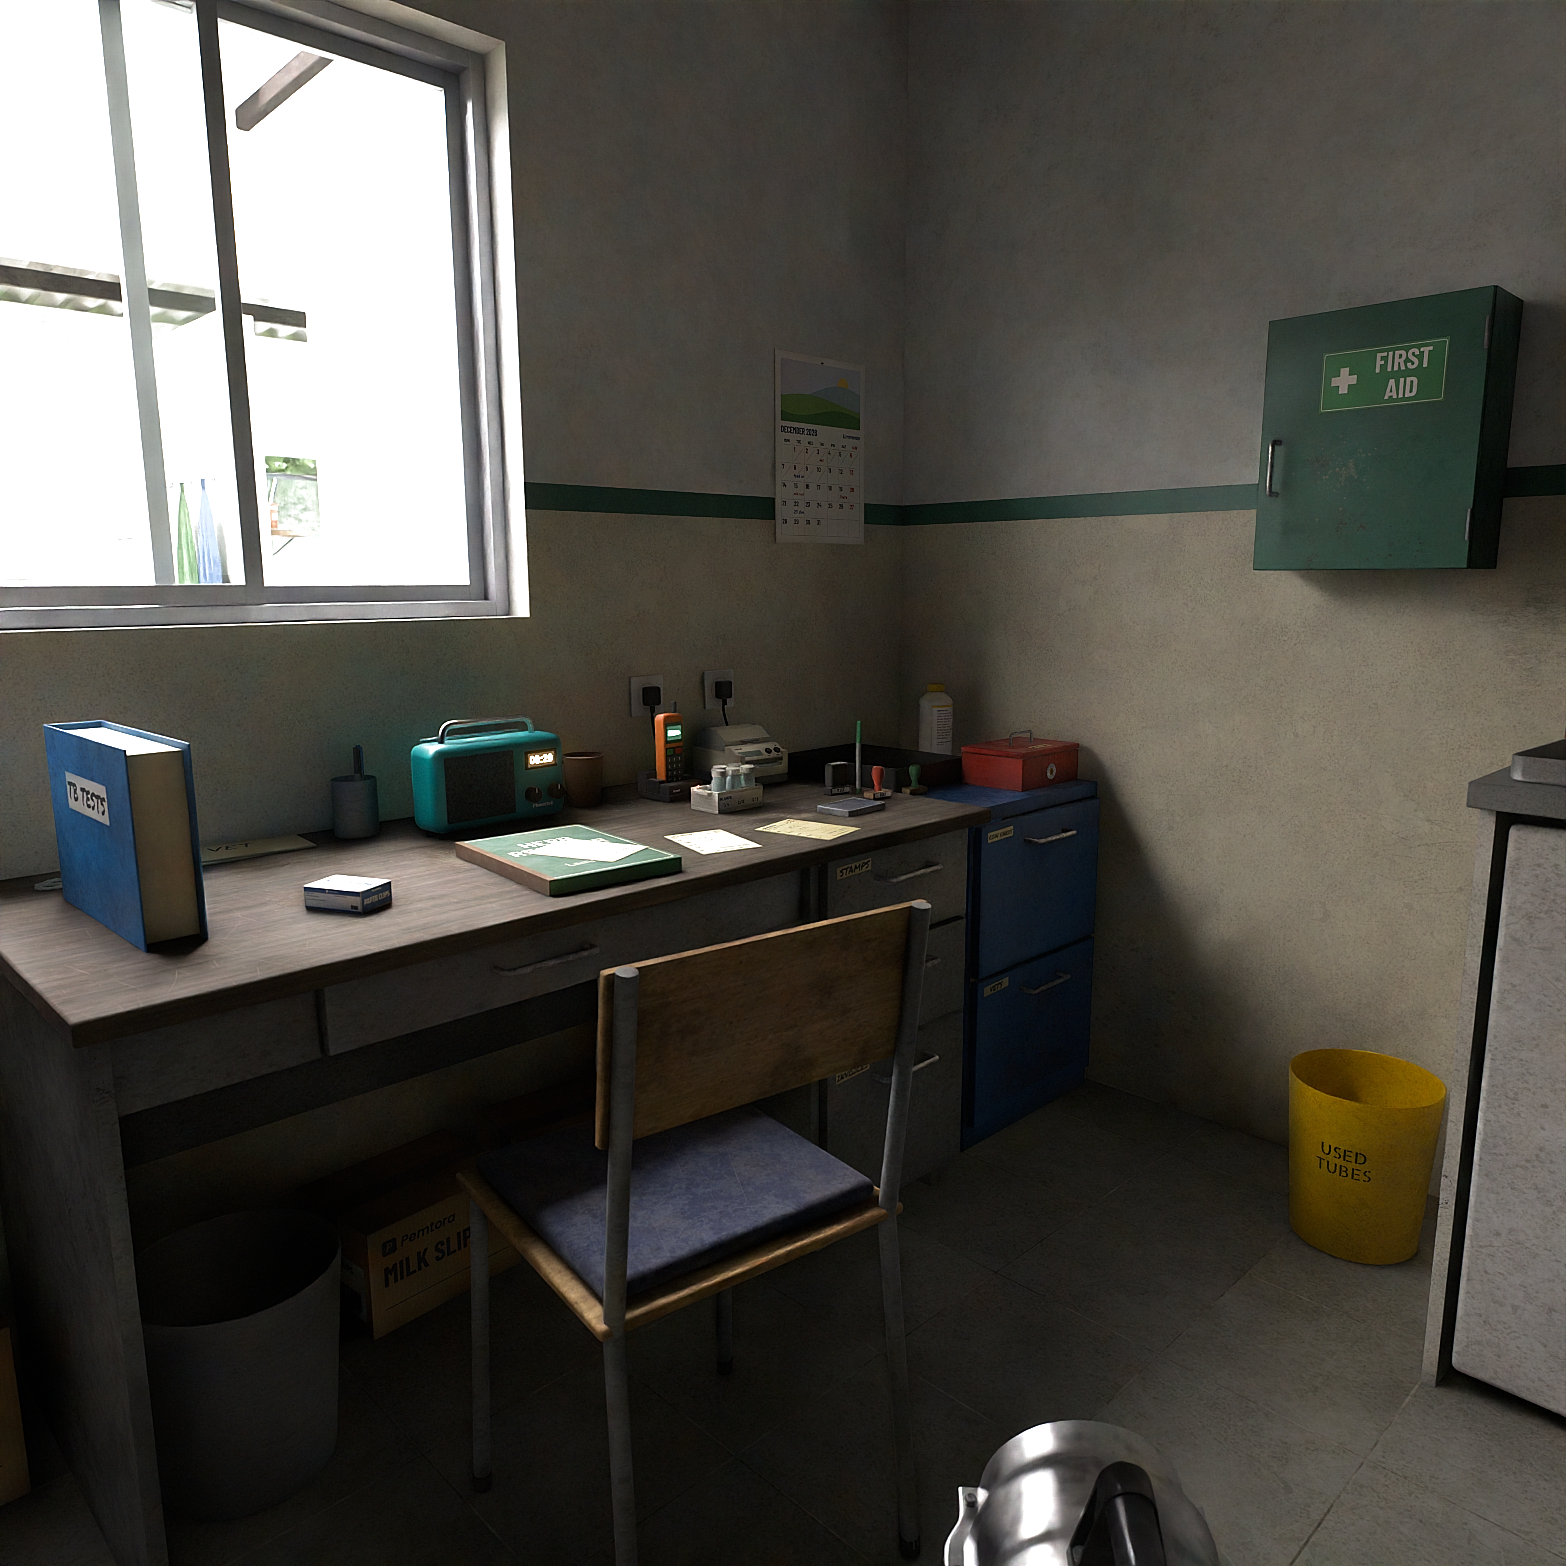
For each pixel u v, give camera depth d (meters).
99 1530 1.452
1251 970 2.425
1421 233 2.031
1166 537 2.437
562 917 1.504
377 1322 1.813
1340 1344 1.793
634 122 2.243
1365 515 2.003
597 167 2.199
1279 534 2.111
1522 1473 1.534
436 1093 2.203
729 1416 1.645
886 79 2.703
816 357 2.650
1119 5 2.364
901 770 2.443
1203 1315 1.865
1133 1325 1.841
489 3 2.011
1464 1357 1.658
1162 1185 2.265
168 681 1.787
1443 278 2.015
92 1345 1.339
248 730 1.879
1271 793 2.347
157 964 1.289
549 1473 1.542
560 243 2.164
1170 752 2.493
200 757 1.833
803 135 2.547
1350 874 2.256
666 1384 1.711
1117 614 2.541
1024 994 2.458
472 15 1.992
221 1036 1.277
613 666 2.367
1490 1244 1.614
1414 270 2.046
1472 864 2.100
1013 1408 1.658
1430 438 1.916
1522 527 1.979
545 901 1.535
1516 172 1.921
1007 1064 2.445
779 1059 1.199
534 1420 1.639
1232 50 2.218
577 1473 1.542
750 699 2.645
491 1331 1.834
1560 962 1.510
